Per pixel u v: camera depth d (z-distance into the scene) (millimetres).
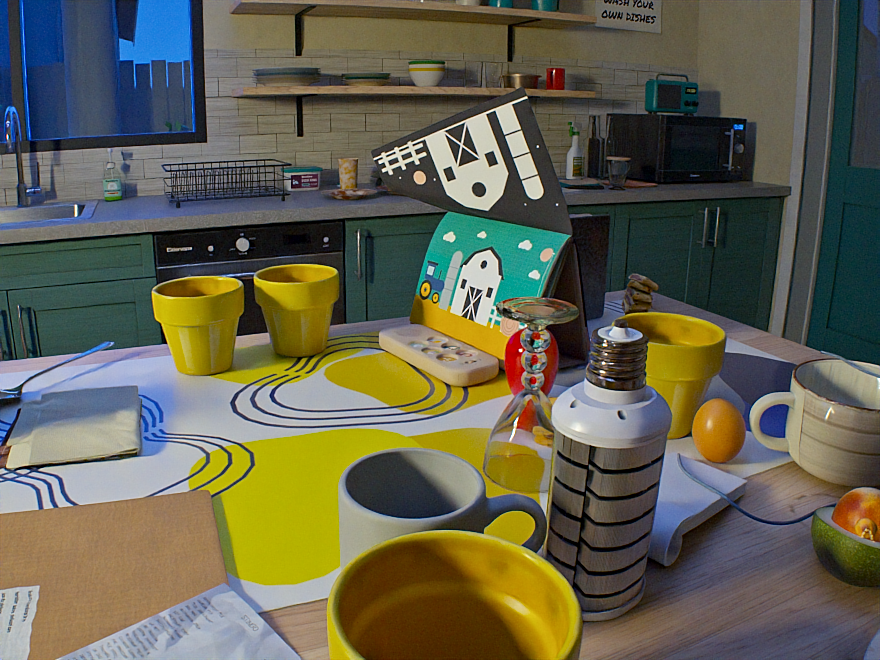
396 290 2320
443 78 2835
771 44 2851
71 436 573
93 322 1995
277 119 2638
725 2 3066
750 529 443
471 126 743
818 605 359
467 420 636
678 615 366
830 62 2734
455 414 649
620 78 3141
